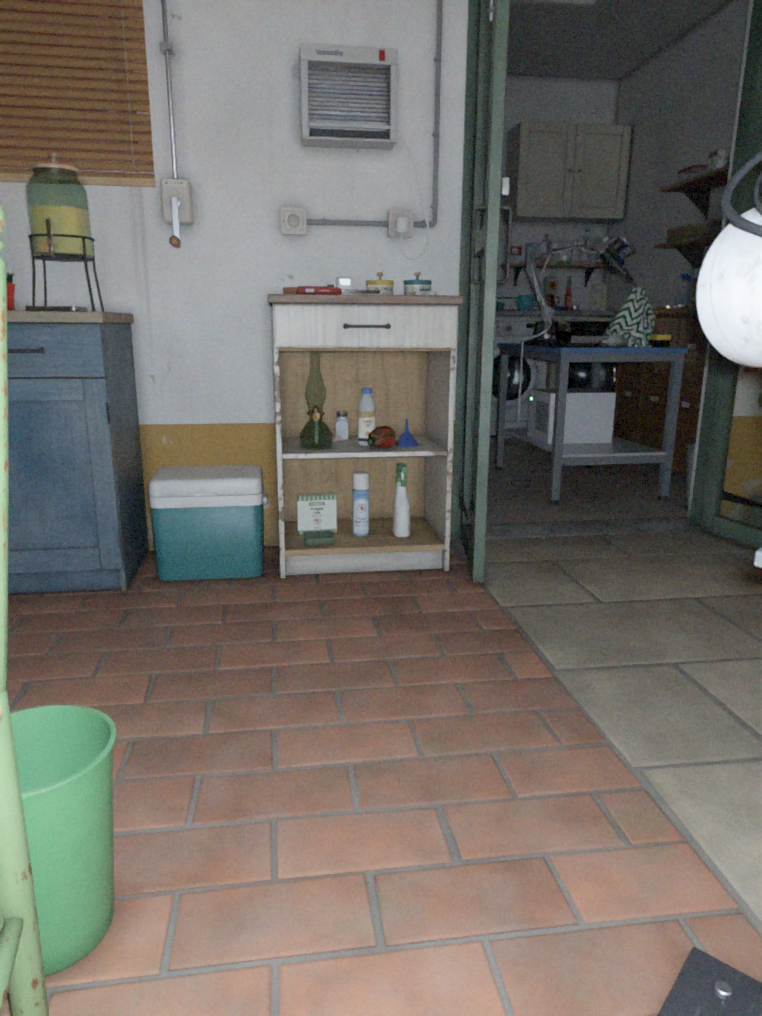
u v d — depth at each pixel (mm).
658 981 914
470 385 2567
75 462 2089
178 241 2212
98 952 952
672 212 4713
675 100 4648
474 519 2252
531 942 969
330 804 1245
